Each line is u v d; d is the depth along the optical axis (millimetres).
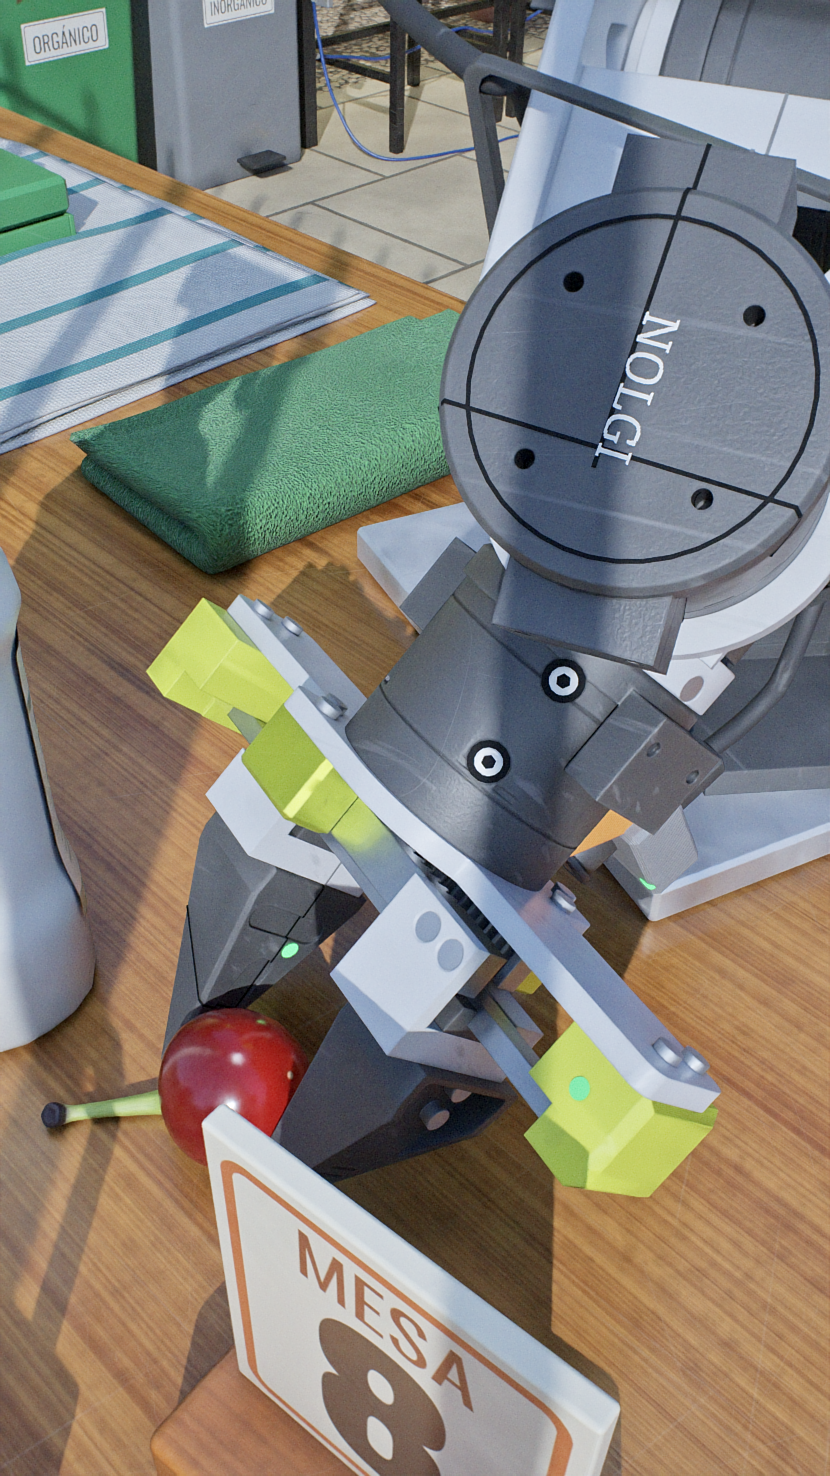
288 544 501
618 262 185
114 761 410
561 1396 168
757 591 222
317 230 2959
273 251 700
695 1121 243
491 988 280
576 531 186
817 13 243
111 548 496
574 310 187
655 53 251
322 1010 342
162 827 389
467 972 249
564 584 187
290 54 3111
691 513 182
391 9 253
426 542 478
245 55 3024
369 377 543
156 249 689
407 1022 250
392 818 259
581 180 232
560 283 187
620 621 188
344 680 328
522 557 188
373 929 262
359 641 458
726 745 334
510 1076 250
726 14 247
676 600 191
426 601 291
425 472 520
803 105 222
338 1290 196
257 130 3149
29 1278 287
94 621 463
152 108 3045
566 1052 241
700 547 181
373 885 271
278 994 346
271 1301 218
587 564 185
